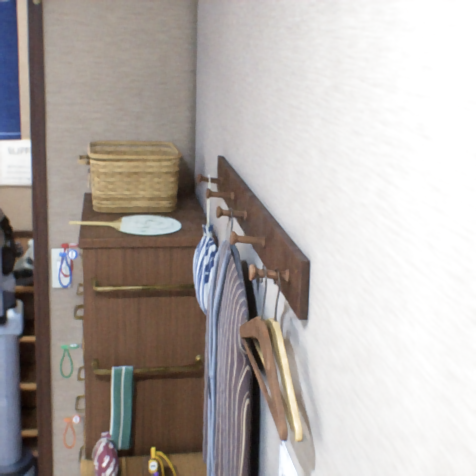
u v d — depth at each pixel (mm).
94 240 2107
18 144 4173
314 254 1170
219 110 2157
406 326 810
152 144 2622
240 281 1561
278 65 1409
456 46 690
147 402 2234
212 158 2307
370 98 917
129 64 2665
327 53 1094
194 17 2679
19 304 3720
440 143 724
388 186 859
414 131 786
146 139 2725
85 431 2213
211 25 2311
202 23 2529
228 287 1571
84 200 2528
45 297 2752
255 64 1628
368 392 930
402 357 822
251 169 1681
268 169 1502
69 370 2830
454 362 698
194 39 2693
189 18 2676
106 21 2622
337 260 1053
